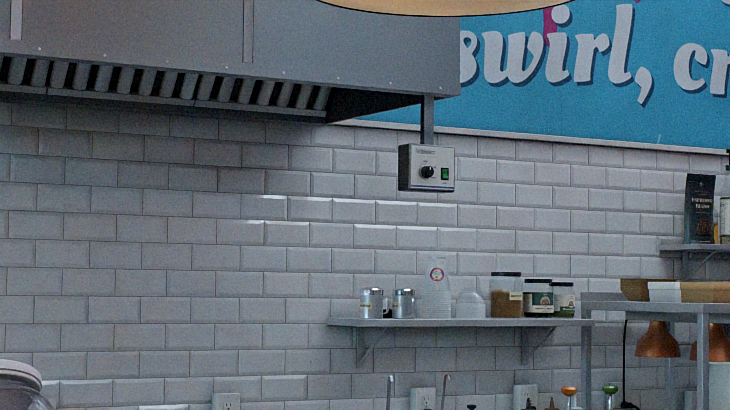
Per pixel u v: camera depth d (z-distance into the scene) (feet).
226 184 13.291
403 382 14.155
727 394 14.972
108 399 12.607
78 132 12.598
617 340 15.562
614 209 15.640
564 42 15.879
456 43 11.498
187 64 10.293
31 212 12.350
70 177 12.535
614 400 15.338
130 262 12.776
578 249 15.353
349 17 11.005
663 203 15.997
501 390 14.749
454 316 14.505
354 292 13.932
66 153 12.529
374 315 13.296
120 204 12.756
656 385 15.820
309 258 13.694
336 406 13.760
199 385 13.051
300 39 10.778
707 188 15.815
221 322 13.203
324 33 10.886
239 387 13.253
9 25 9.652
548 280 14.421
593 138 16.019
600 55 16.131
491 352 14.711
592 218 15.473
